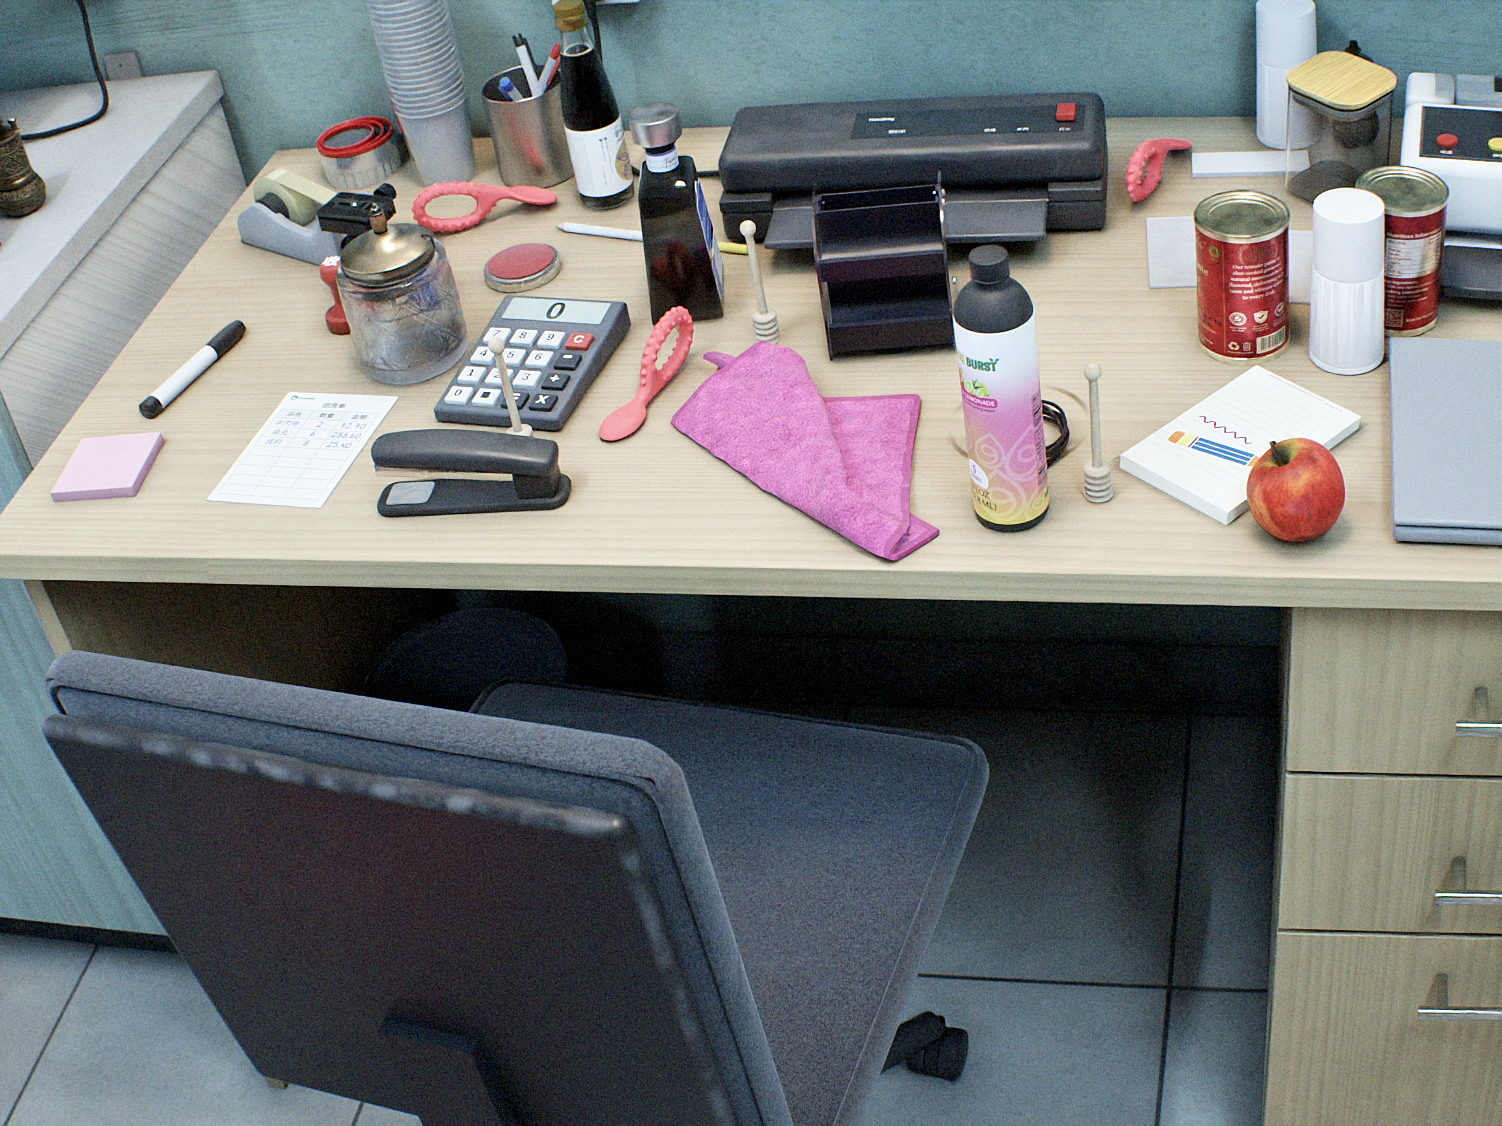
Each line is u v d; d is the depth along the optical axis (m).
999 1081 1.952
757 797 1.660
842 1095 1.426
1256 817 2.166
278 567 1.522
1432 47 1.749
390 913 1.213
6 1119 2.077
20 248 1.779
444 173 1.931
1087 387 1.533
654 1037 1.214
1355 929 1.569
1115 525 1.401
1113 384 1.531
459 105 1.895
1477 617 1.346
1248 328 1.505
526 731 1.107
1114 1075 1.935
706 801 1.664
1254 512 1.343
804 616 2.357
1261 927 2.047
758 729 1.710
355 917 1.232
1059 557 1.383
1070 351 1.573
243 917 1.286
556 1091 1.314
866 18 1.857
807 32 1.878
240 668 1.975
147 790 1.208
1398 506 1.336
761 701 2.429
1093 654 2.296
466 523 1.513
